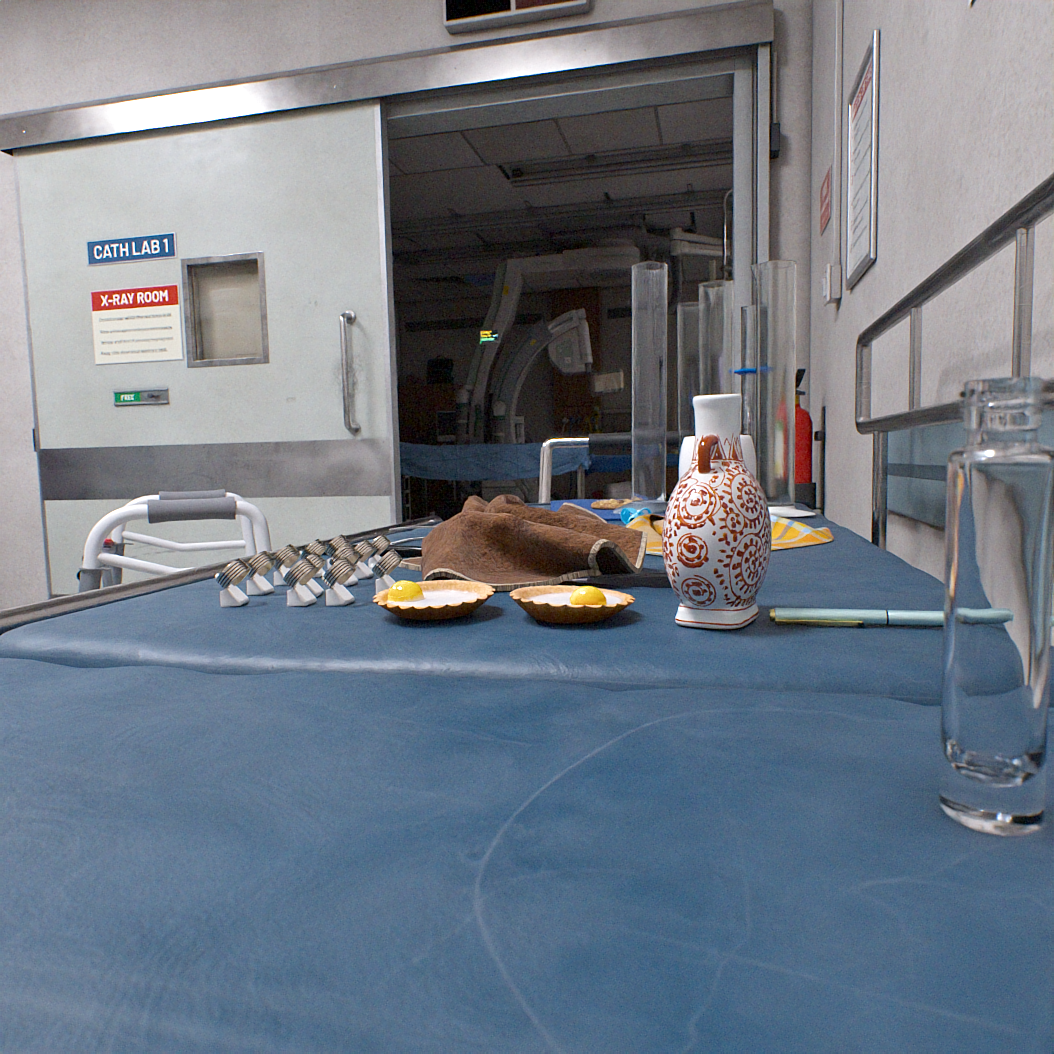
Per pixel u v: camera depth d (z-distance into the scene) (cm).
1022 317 55.7
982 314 95.4
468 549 54.2
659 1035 11.9
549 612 40.5
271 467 311.0
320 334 301.0
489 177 565.6
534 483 685.2
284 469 309.7
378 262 293.0
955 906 15.0
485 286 921.2
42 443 335.1
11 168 335.1
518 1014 12.4
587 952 13.9
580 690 30.3
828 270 200.1
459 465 562.9
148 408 321.5
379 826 18.9
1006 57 87.4
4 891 16.4
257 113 294.7
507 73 271.7
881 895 15.5
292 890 16.2
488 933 14.5
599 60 264.3
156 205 312.1
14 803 20.7
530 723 26.4
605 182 581.7
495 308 669.6
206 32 308.7
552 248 727.4
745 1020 12.1
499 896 15.7
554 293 944.9
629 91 276.2
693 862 16.9
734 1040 11.7
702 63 267.9
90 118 310.8
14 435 347.5
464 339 986.2
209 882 16.5
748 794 20.2
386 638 39.9
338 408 302.1
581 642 37.3
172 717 27.7
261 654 38.6
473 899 15.7
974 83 98.1
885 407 149.6
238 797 20.7
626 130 490.5
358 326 297.2
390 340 296.1
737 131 266.2
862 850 17.2
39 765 23.3
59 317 327.3
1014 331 56.2
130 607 49.5
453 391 941.1
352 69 284.3
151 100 304.0
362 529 304.5
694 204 607.9
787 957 13.6
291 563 58.2
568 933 14.5
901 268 136.5
